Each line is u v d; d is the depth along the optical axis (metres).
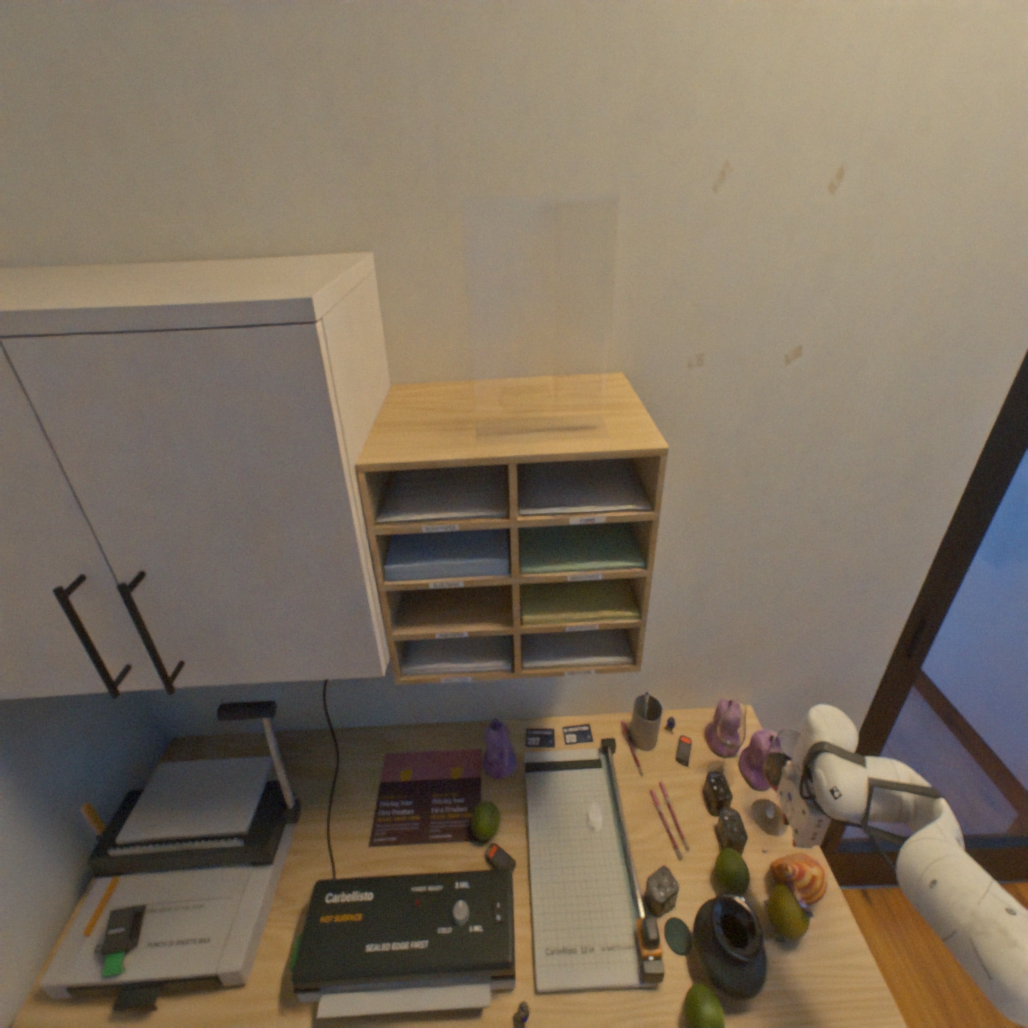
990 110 0.812
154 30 0.739
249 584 0.764
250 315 0.590
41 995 0.983
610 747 1.283
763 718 1.452
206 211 0.842
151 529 0.716
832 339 0.967
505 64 0.765
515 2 0.734
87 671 0.833
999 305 0.949
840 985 0.947
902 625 1.304
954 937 0.542
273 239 0.863
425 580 0.825
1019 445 1.083
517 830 1.180
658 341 0.960
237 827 1.076
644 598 0.849
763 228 0.877
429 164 0.820
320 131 0.797
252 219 0.849
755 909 1.041
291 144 0.803
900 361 0.991
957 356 0.990
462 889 1.005
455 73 0.769
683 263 0.899
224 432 0.654
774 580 1.227
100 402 0.632
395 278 0.897
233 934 0.989
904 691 1.418
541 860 1.110
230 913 1.017
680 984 0.953
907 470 1.100
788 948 0.991
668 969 0.971
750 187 0.848
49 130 0.789
